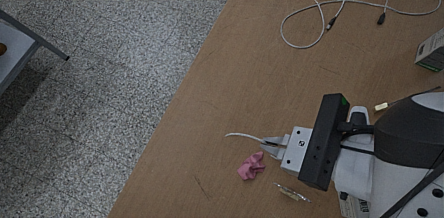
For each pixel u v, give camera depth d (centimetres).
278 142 39.6
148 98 149.8
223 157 51.4
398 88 55.4
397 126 17.1
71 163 138.6
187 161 51.3
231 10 62.8
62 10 171.2
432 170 15.3
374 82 56.0
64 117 147.0
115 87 152.4
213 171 50.6
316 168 24.8
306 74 56.9
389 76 56.4
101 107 148.6
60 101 150.3
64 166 138.1
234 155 51.5
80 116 147.0
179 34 163.4
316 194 48.8
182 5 170.7
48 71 156.7
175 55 158.6
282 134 52.7
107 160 138.7
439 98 16.6
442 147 14.5
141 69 155.9
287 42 59.2
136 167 51.1
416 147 15.6
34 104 150.0
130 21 167.4
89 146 141.4
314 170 24.8
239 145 52.2
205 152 51.8
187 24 165.7
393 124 17.6
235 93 55.8
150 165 51.2
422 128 15.6
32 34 131.7
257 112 54.3
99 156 139.5
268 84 56.3
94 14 169.7
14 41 136.2
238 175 50.3
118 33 164.6
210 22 165.9
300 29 60.7
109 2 172.6
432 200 15.7
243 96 55.5
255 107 54.7
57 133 144.1
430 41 54.0
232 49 59.3
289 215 47.8
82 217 129.8
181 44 161.0
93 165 138.0
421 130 15.6
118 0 173.0
